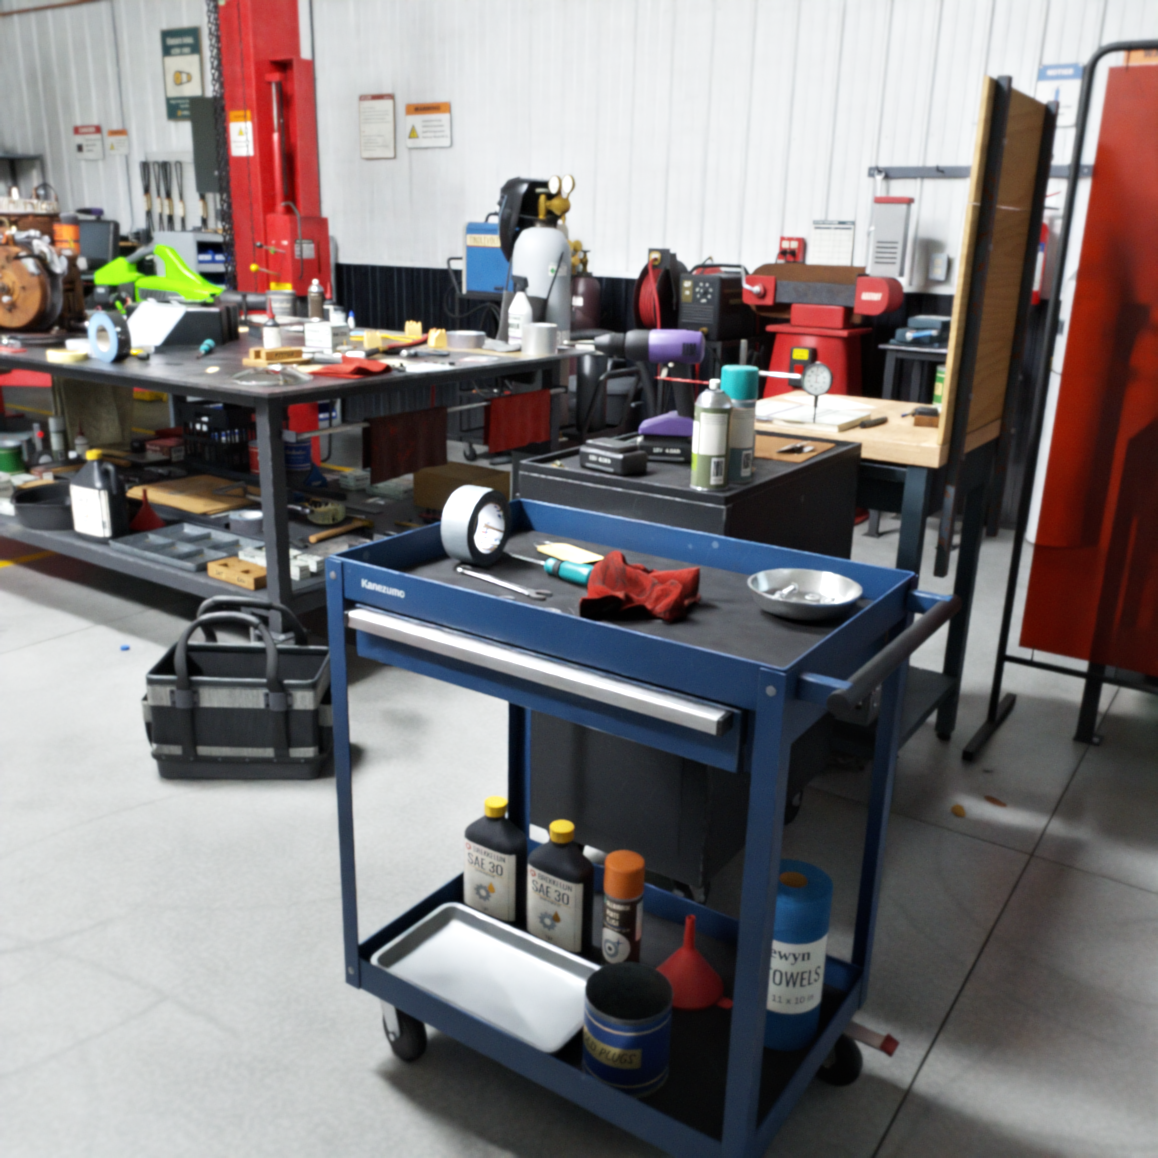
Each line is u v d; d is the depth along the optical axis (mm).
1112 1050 1861
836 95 5216
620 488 1912
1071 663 3582
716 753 1263
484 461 6468
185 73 7633
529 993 1744
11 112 8869
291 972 2000
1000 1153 1644
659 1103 1534
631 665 1300
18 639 3545
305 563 3290
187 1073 1756
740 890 2288
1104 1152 1651
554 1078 1549
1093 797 2714
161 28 7695
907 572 1550
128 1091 1717
